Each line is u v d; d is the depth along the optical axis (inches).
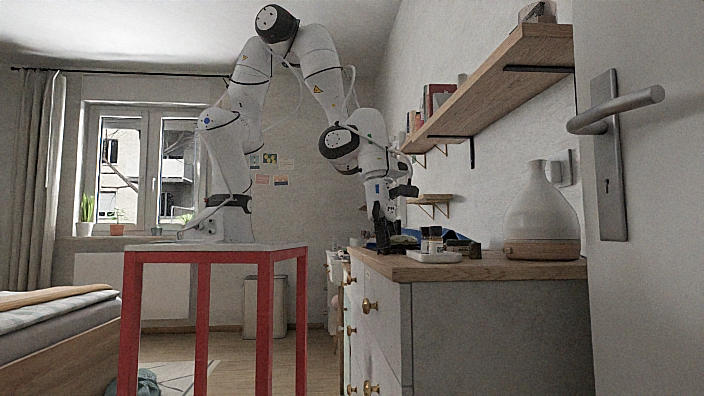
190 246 35.28
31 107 128.05
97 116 141.90
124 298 35.64
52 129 127.52
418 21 83.19
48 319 67.47
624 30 18.18
